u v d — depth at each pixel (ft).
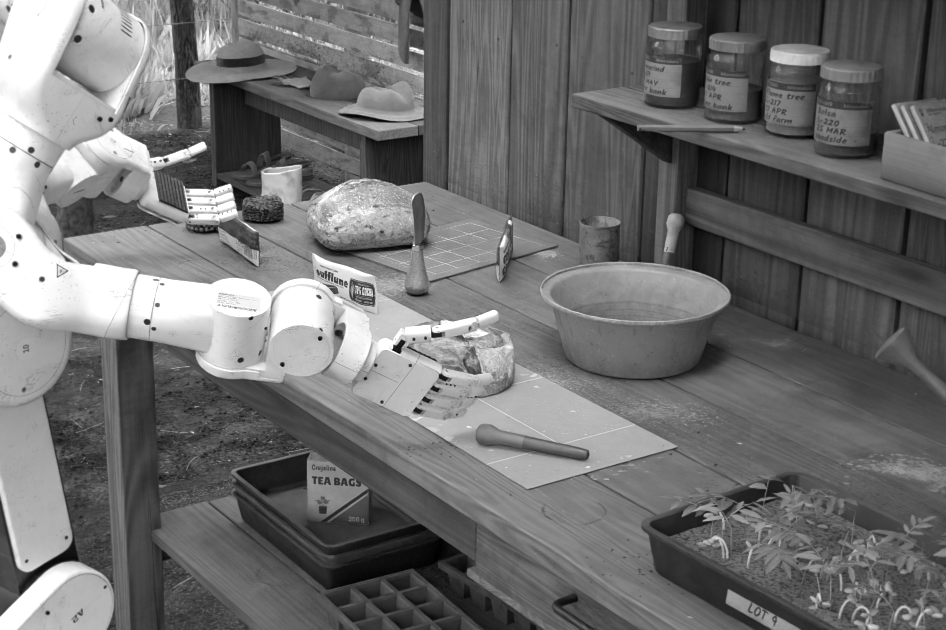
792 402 7.744
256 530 10.354
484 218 10.460
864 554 5.966
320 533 10.068
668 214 9.083
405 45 18.754
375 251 9.740
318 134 21.196
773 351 8.362
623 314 8.545
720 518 6.016
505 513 6.627
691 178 9.040
